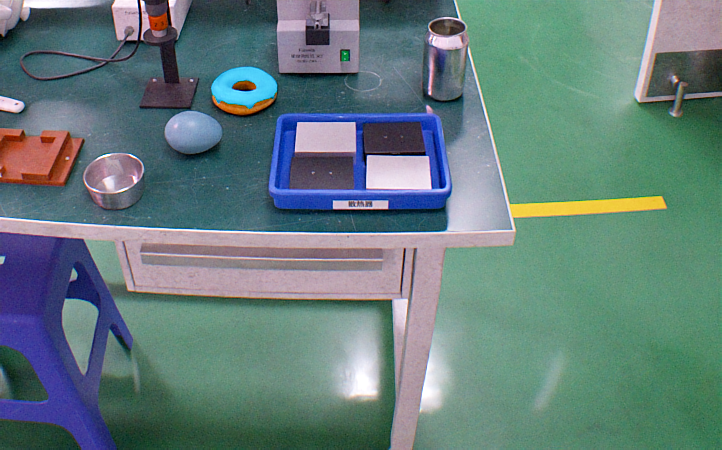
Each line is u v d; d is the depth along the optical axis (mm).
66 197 949
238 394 1457
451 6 1348
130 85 1179
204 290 1053
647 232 1754
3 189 965
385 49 1231
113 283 1753
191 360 1542
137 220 907
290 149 1004
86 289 1505
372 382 1463
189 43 1285
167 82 1169
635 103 2251
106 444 1290
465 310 1614
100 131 1075
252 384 1479
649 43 2153
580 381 1394
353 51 1144
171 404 1438
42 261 1237
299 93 1135
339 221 889
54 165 986
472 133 1020
